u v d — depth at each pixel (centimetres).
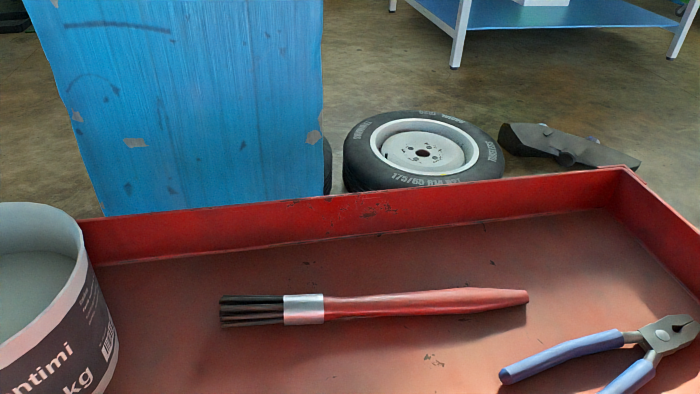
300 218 39.5
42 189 156.4
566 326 34.5
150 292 36.0
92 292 27.0
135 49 45.0
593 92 241.9
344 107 215.4
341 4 370.0
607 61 283.9
